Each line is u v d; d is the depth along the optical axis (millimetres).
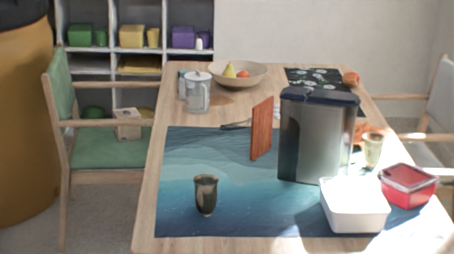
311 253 1903
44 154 3513
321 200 2148
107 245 3307
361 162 2458
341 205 2009
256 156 2460
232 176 2328
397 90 4635
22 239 3338
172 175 2324
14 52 3184
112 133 3407
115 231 3427
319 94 2190
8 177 3347
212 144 2571
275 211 2114
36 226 3452
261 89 3163
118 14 4329
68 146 4359
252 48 4498
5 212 3397
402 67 4573
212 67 3219
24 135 3350
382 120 2843
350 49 4517
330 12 4419
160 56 4466
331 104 2152
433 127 4477
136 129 3315
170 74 3333
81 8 4350
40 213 3573
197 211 2093
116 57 4259
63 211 3151
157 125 2731
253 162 2432
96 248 3281
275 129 2722
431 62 4535
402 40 4502
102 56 4444
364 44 4506
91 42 4127
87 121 3001
